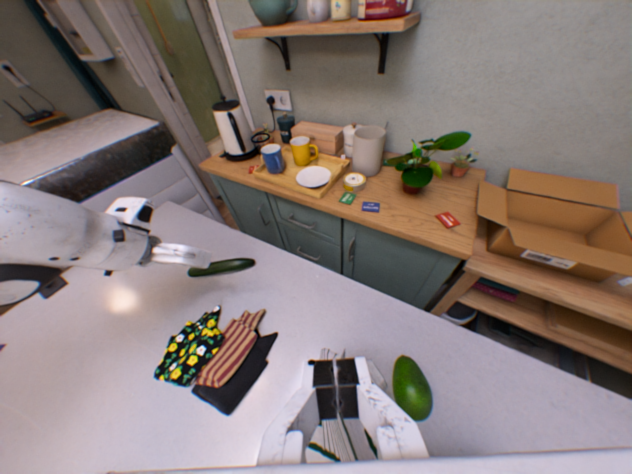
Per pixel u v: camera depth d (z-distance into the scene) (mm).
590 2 467
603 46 496
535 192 664
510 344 1143
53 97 1763
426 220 652
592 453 53
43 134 1206
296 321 524
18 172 906
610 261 481
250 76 1043
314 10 629
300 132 968
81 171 959
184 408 430
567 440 354
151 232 787
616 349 655
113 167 1046
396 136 881
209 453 383
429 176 625
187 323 533
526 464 52
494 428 371
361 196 754
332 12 612
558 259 584
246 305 564
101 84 1860
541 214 692
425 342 469
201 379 445
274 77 981
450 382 419
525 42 549
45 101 1736
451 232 613
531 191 668
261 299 571
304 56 851
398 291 919
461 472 52
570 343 694
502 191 683
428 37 634
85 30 1352
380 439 66
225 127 897
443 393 409
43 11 1523
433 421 384
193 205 1469
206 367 449
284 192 810
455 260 628
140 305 592
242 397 424
